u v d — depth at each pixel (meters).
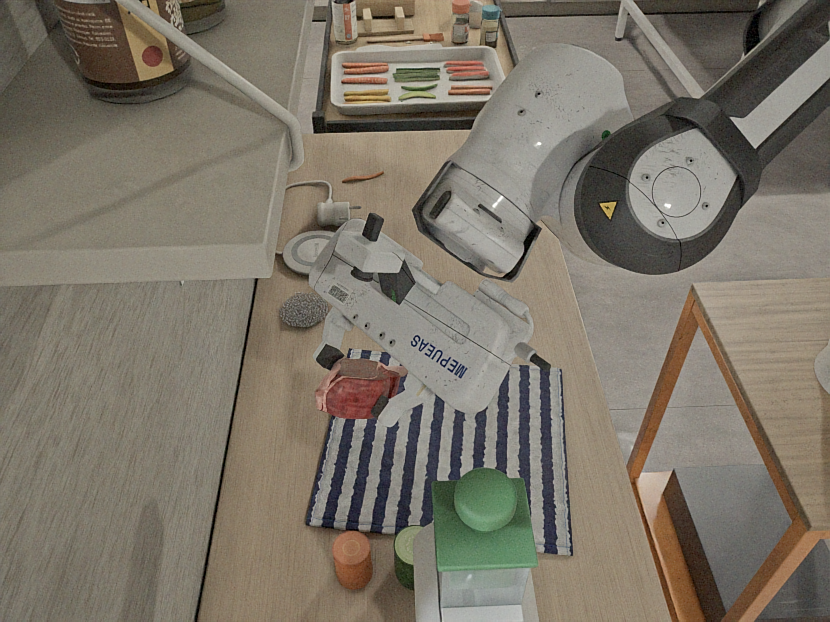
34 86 0.369
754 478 1.486
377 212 1.107
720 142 0.443
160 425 0.588
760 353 1.102
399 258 0.503
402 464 0.772
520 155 0.522
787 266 2.353
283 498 0.747
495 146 0.526
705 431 1.877
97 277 0.283
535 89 0.521
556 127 0.519
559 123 0.519
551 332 0.920
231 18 0.431
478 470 0.435
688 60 3.448
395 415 0.548
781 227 2.503
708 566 1.353
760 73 0.456
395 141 1.257
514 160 0.523
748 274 2.325
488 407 0.827
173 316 0.632
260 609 0.664
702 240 0.450
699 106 0.451
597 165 0.458
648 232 0.443
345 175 1.181
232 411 0.840
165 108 0.352
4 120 0.344
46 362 0.402
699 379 2.005
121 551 0.499
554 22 3.778
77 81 0.373
